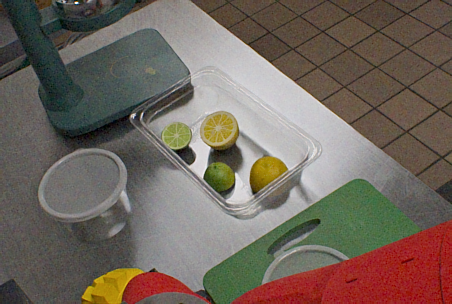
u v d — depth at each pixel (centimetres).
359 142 86.8
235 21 264.9
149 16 117.1
